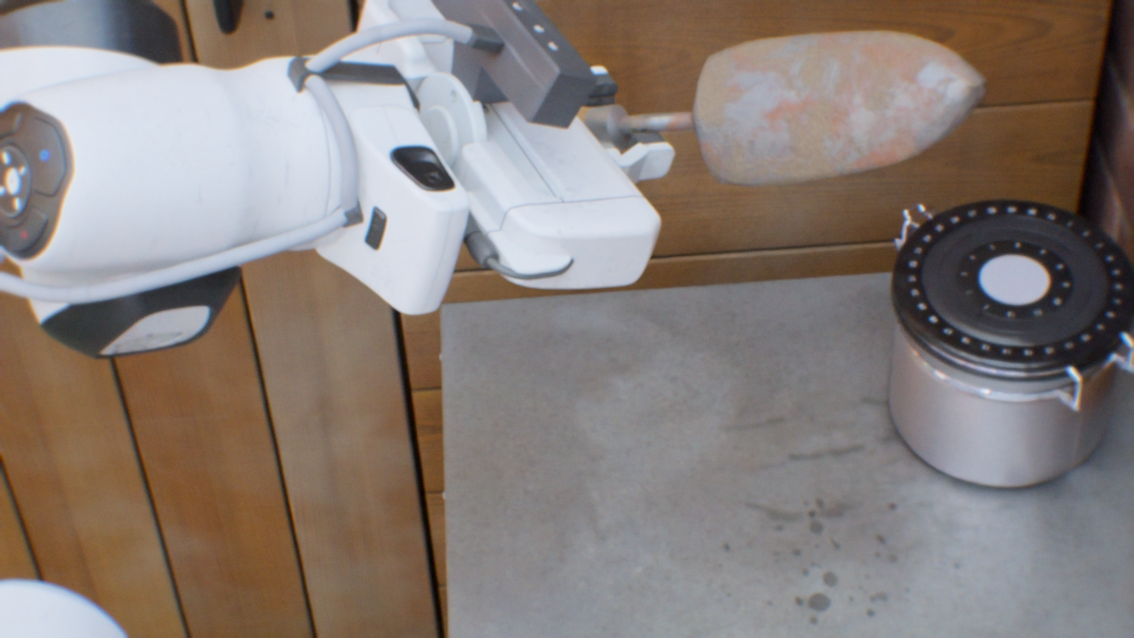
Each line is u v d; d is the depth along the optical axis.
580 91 1.017
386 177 1.003
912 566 1.257
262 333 1.619
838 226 1.571
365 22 1.117
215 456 1.711
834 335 1.380
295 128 1.001
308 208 1.011
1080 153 1.534
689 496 1.299
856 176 1.538
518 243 1.028
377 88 1.027
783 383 1.355
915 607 1.238
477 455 1.327
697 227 1.565
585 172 1.064
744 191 1.543
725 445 1.324
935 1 1.433
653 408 1.346
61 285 1.025
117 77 0.983
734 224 1.565
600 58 1.452
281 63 1.024
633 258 1.052
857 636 1.226
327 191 1.010
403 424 1.697
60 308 1.047
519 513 1.296
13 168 0.974
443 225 0.995
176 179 0.969
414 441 1.766
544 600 1.253
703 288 1.413
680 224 1.562
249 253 1.001
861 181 1.542
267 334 1.620
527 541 1.282
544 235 1.023
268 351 1.632
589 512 1.294
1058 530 1.270
